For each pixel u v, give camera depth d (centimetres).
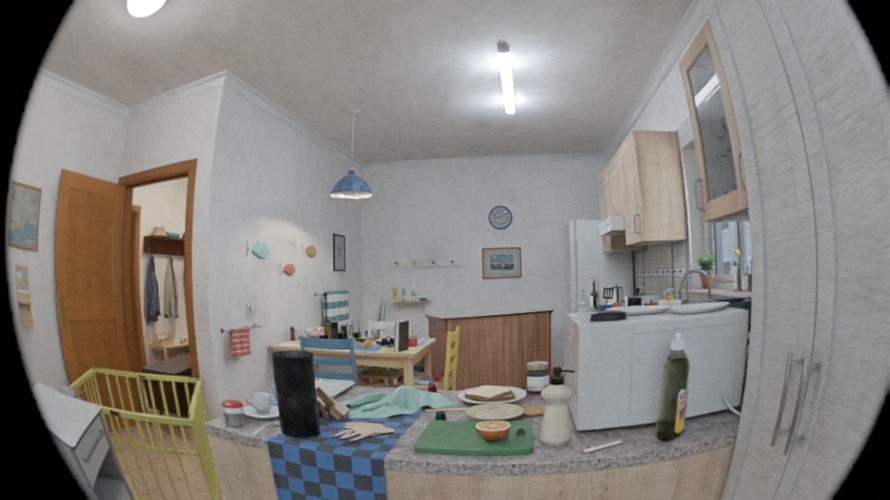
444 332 407.3
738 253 196.0
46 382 145.7
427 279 554.9
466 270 549.4
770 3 49.7
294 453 86.6
